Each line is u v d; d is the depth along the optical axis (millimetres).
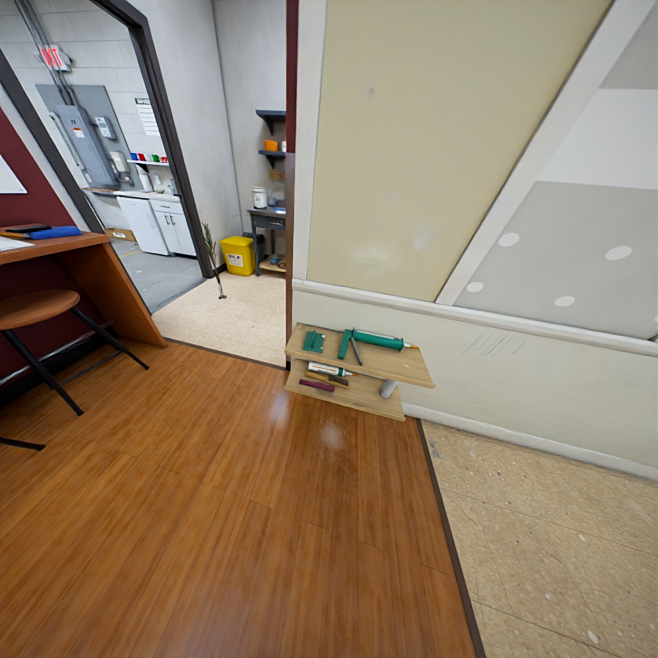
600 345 656
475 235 558
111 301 1262
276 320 1875
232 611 600
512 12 353
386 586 661
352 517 793
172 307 1915
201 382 1251
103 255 1018
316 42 421
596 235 504
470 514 829
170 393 1172
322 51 426
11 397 1058
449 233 579
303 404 1182
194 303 2005
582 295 591
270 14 1748
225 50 1947
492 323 696
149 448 933
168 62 1519
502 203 503
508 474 963
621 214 470
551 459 1037
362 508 818
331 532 754
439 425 1142
